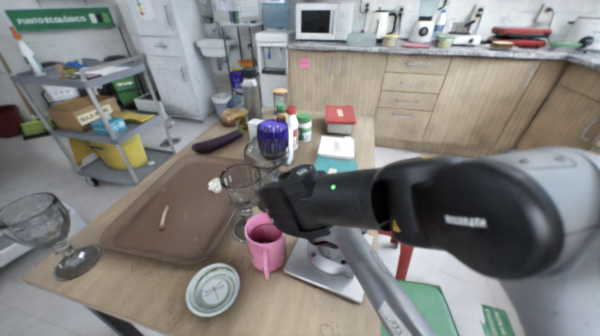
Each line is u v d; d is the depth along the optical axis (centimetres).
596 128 125.8
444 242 14.5
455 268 125.2
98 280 45.8
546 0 175.5
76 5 250.5
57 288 44.6
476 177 11.8
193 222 57.3
